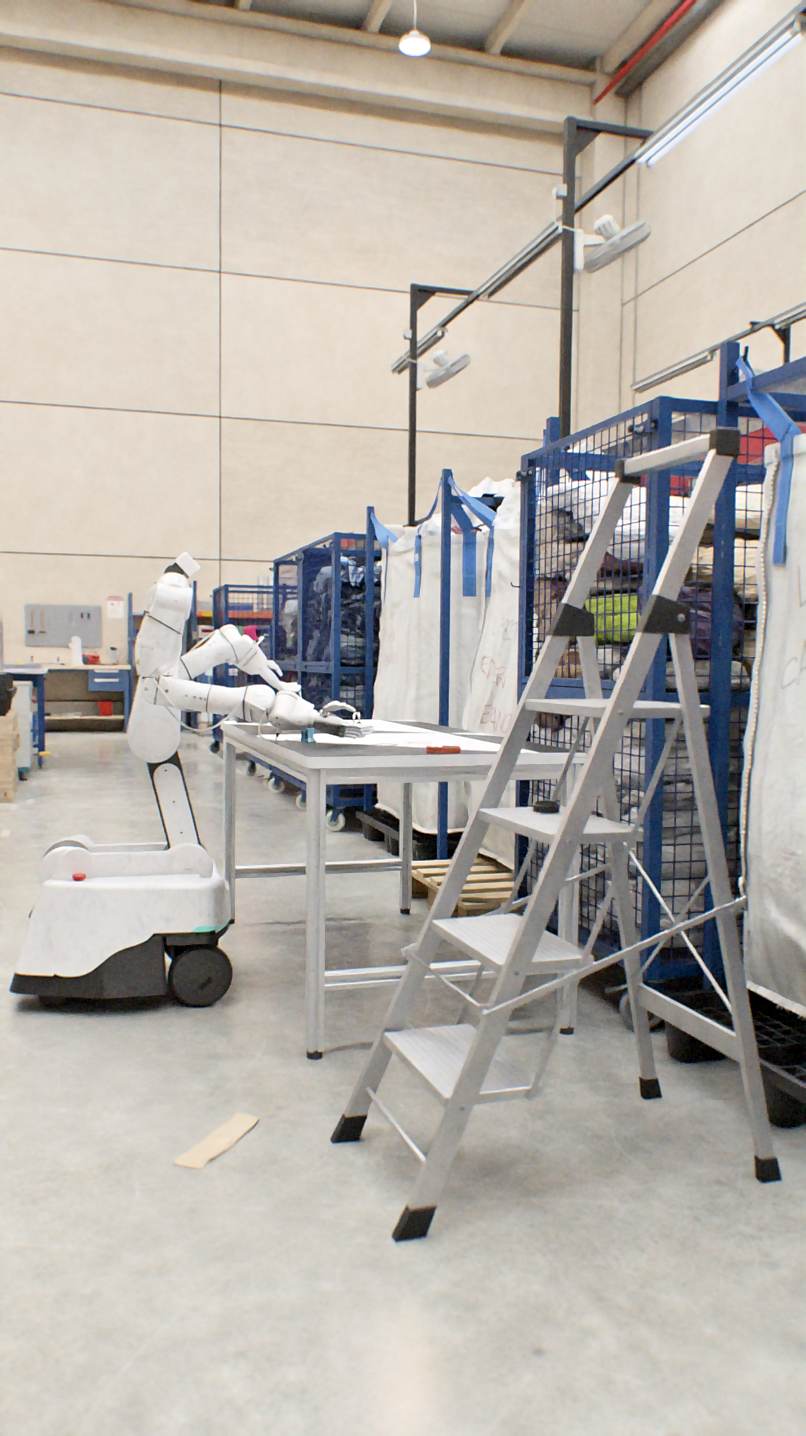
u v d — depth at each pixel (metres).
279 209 15.939
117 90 15.221
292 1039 3.086
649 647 2.146
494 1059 2.276
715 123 14.586
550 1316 1.798
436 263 16.648
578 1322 1.782
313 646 7.206
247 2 15.021
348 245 16.253
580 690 3.509
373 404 16.495
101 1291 1.856
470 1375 1.648
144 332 15.504
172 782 3.475
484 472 17.053
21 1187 2.214
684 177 15.321
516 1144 2.433
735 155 14.158
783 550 2.760
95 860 3.397
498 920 2.451
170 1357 1.683
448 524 5.266
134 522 15.611
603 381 17.035
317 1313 1.800
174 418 15.686
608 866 2.639
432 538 5.583
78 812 7.478
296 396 16.161
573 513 3.605
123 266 15.374
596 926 2.159
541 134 17.006
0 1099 2.650
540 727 3.833
